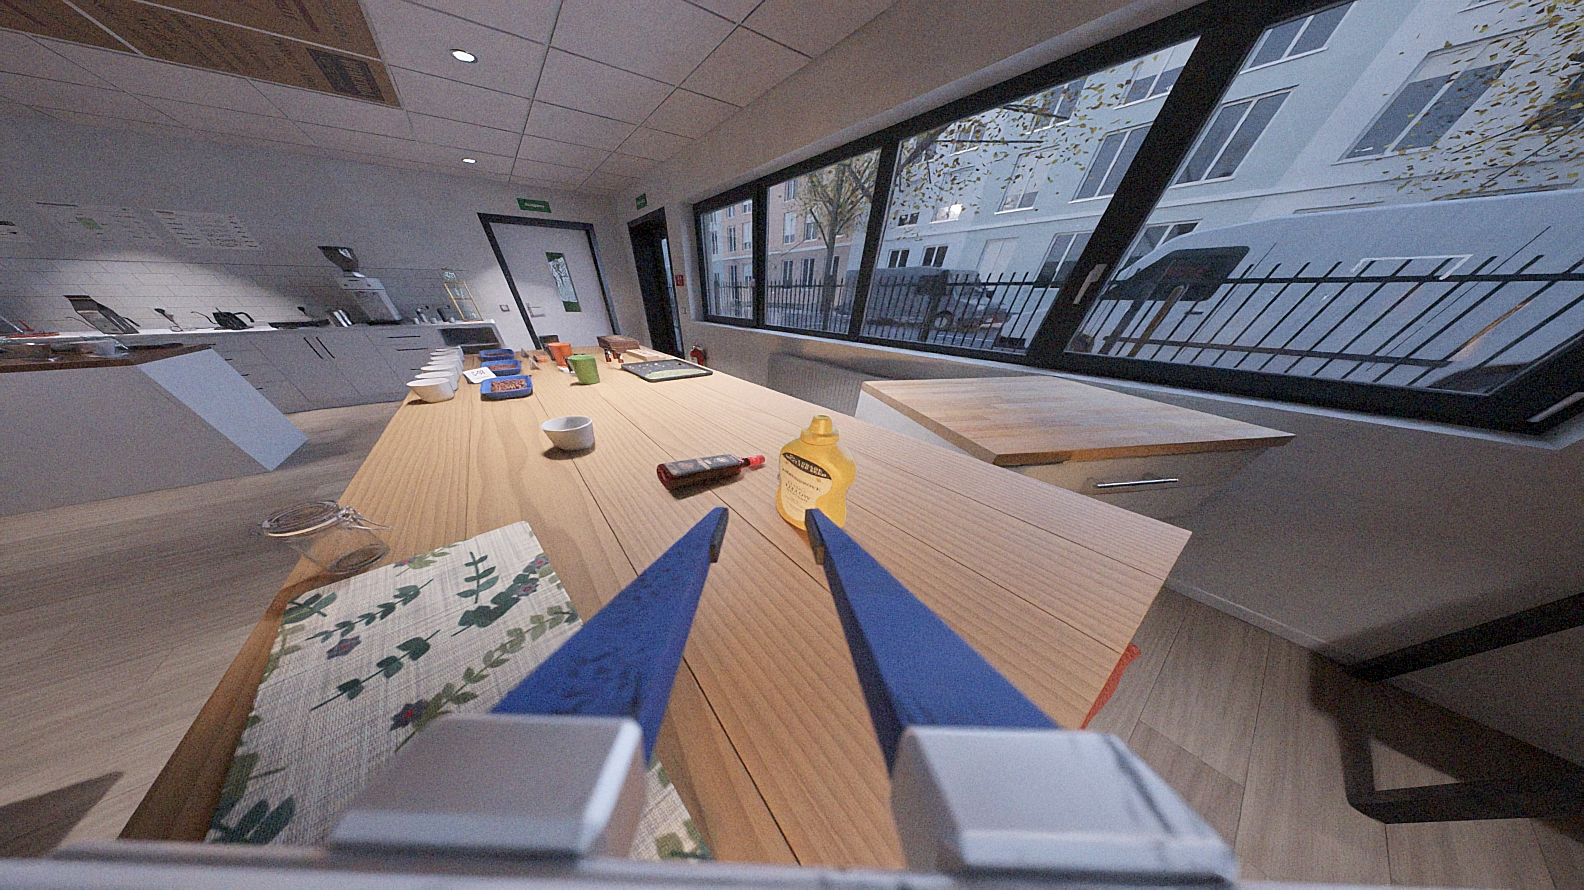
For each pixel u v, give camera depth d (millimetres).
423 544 397
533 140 2485
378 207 3123
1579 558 748
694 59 1607
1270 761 836
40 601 1245
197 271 2813
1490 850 704
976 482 533
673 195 2982
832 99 1614
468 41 1498
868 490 510
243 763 211
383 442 661
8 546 1508
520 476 543
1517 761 839
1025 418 857
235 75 1758
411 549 389
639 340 5058
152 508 1774
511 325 4135
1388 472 883
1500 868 682
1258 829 730
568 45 1520
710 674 264
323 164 2851
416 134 2398
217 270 2860
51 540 1545
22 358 1641
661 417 800
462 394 967
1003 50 1126
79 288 2588
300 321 2969
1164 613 1222
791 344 2521
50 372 1558
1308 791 786
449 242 3481
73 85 1839
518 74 1725
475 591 333
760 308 2857
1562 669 808
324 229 3032
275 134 2411
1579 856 697
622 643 54
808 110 1727
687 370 1236
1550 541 764
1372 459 894
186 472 1947
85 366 1597
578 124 2241
